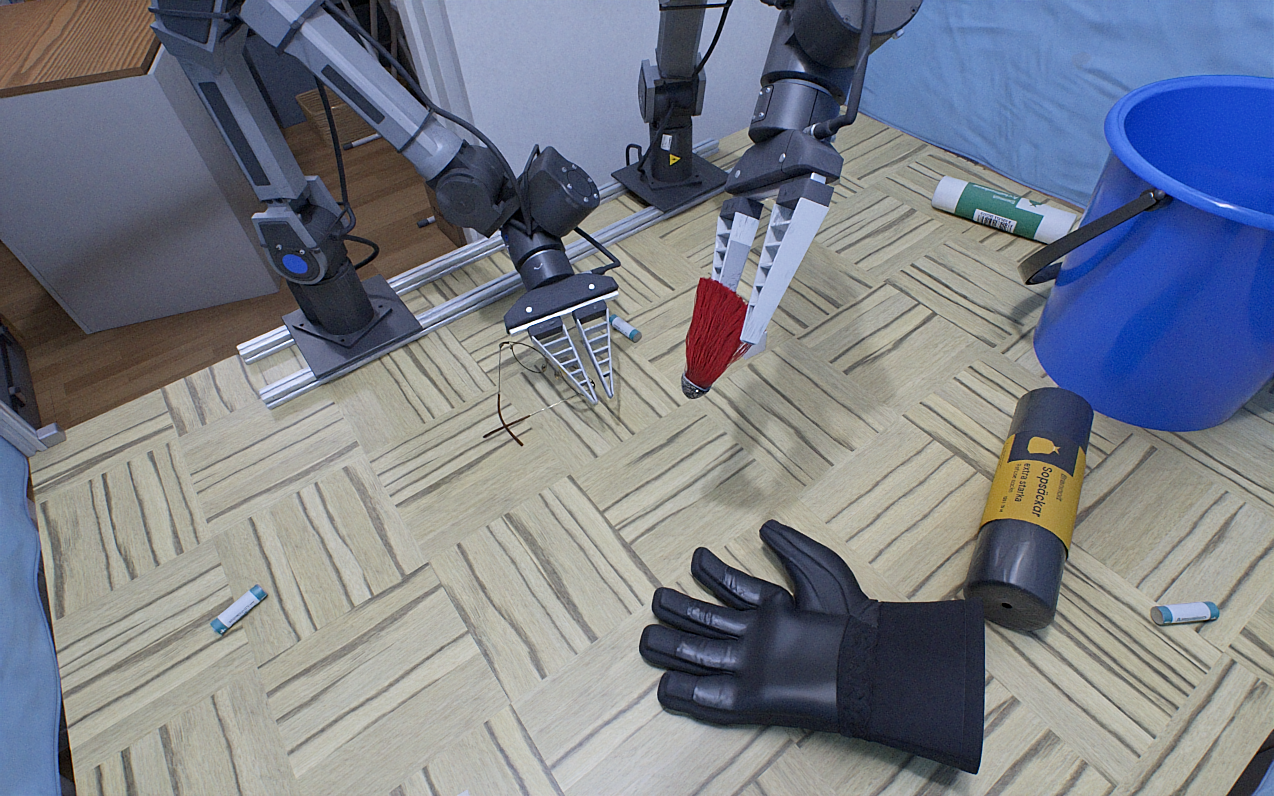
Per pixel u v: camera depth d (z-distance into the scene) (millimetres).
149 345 2242
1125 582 607
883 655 515
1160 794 498
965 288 881
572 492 703
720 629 573
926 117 1108
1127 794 500
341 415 793
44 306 2414
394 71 2712
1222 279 573
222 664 602
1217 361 629
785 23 436
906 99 1121
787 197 414
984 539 589
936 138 1113
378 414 791
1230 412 695
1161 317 626
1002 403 751
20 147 1857
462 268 968
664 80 894
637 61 1149
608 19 1078
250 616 631
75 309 2223
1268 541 625
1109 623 583
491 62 1032
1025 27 929
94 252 2112
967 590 574
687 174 1031
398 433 770
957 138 1088
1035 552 556
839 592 563
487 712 563
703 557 605
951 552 635
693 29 807
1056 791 503
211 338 2249
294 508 709
